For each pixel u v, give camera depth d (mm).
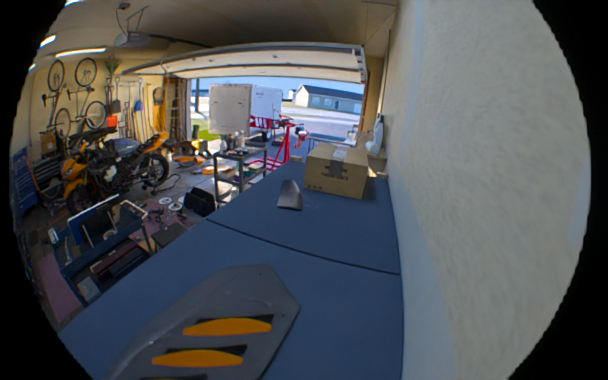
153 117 4962
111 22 1375
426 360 173
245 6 1848
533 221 96
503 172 158
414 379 167
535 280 70
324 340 279
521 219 115
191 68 3868
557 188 69
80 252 752
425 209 410
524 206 114
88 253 747
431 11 427
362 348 262
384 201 810
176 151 5209
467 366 93
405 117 837
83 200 1837
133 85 3995
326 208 719
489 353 77
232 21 2333
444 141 361
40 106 1518
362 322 314
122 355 138
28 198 1289
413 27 723
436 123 422
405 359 229
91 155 1963
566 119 52
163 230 1744
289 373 218
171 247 438
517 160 134
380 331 293
